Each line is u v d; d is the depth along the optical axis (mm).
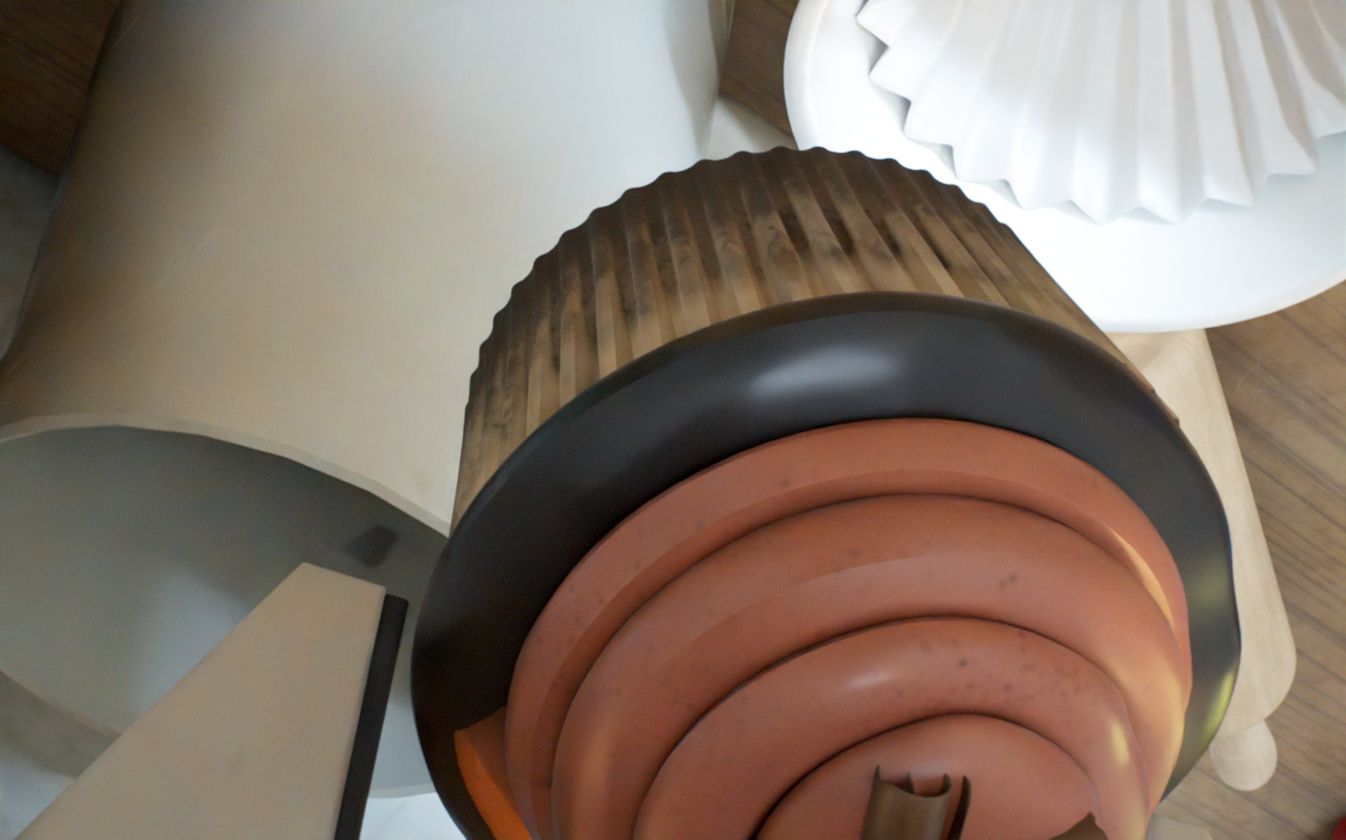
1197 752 183
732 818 152
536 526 159
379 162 337
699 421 156
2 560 365
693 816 152
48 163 530
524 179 349
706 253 174
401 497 308
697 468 157
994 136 401
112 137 352
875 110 388
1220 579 175
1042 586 153
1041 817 152
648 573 155
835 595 150
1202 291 393
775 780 151
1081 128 403
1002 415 160
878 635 150
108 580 385
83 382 311
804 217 174
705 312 163
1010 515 154
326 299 323
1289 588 580
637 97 373
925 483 155
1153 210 397
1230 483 504
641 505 158
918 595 151
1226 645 179
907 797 146
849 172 184
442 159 342
